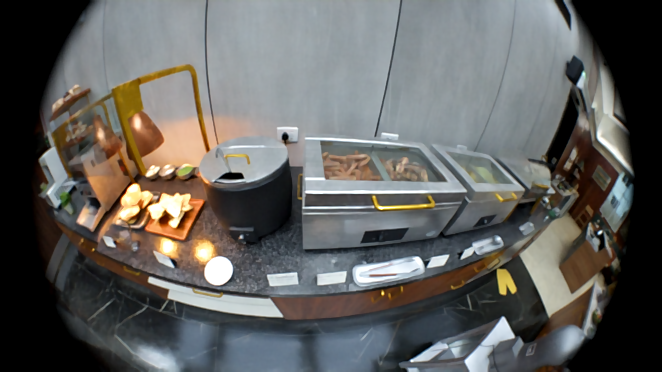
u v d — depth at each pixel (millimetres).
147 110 661
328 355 912
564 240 1679
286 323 1075
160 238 549
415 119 959
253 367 752
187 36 494
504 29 503
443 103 895
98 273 681
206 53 587
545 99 793
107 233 439
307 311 850
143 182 783
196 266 512
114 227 485
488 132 1044
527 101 840
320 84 795
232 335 907
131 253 439
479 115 949
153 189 757
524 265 1428
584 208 1859
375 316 1174
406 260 627
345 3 537
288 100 828
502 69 704
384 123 965
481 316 1051
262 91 777
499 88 803
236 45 602
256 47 630
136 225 547
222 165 530
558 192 1623
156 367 424
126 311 633
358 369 829
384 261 631
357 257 649
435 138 1055
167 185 803
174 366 520
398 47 688
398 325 1106
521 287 1185
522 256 1553
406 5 533
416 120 964
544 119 945
